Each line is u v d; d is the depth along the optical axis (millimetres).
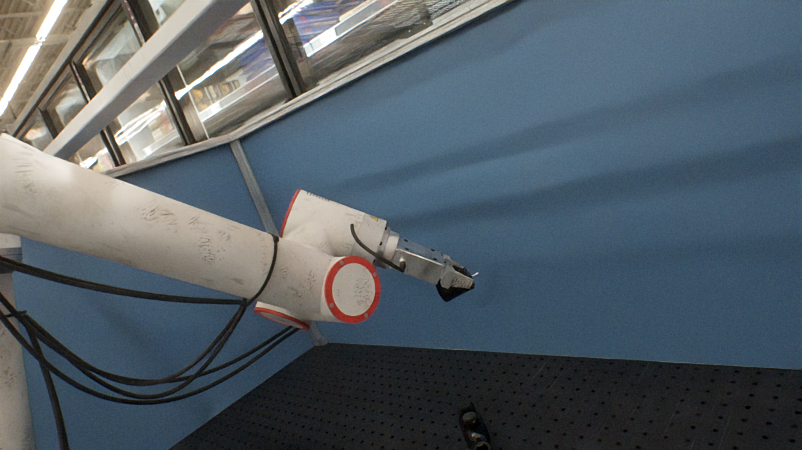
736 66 610
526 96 792
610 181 756
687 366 774
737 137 635
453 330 1082
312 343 1426
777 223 641
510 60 787
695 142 667
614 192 758
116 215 480
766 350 702
